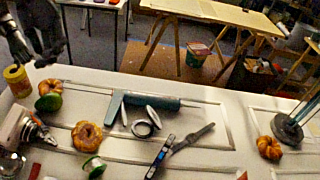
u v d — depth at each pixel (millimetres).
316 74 2693
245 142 697
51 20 248
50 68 828
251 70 1633
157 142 642
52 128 611
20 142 546
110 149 596
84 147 551
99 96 755
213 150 652
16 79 612
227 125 743
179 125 713
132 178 538
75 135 568
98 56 2190
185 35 2950
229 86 1890
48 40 262
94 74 846
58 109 657
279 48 1941
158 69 2183
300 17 3002
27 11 235
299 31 1847
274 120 760
